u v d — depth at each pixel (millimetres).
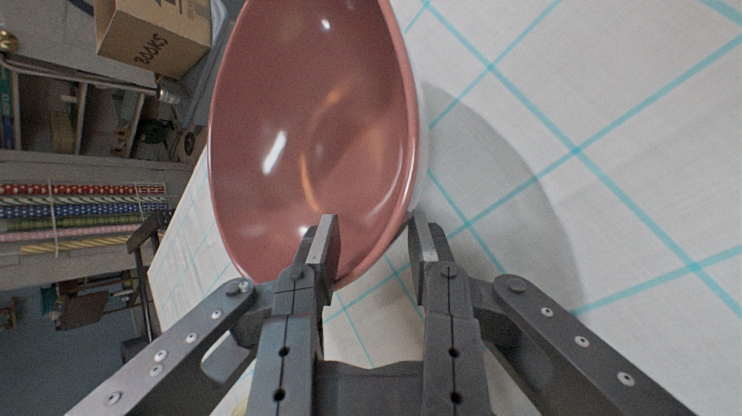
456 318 66
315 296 84
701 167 91
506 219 128
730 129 87
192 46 1078
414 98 89
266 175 201
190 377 68
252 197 195
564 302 116
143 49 1077
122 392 59
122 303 3472
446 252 103
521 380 76
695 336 94
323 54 168
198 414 72
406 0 155
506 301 75
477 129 135
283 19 154
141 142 2621
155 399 60
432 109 148
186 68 1227
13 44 1145
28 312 2768
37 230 1474
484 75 132
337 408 55
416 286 104
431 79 148
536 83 119
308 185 196
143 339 3088
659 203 98
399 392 57
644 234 100
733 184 88
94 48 1339
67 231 1494
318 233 111
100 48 1051
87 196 1654
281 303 79
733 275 88
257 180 199
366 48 151
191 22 1044
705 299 92
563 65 113
